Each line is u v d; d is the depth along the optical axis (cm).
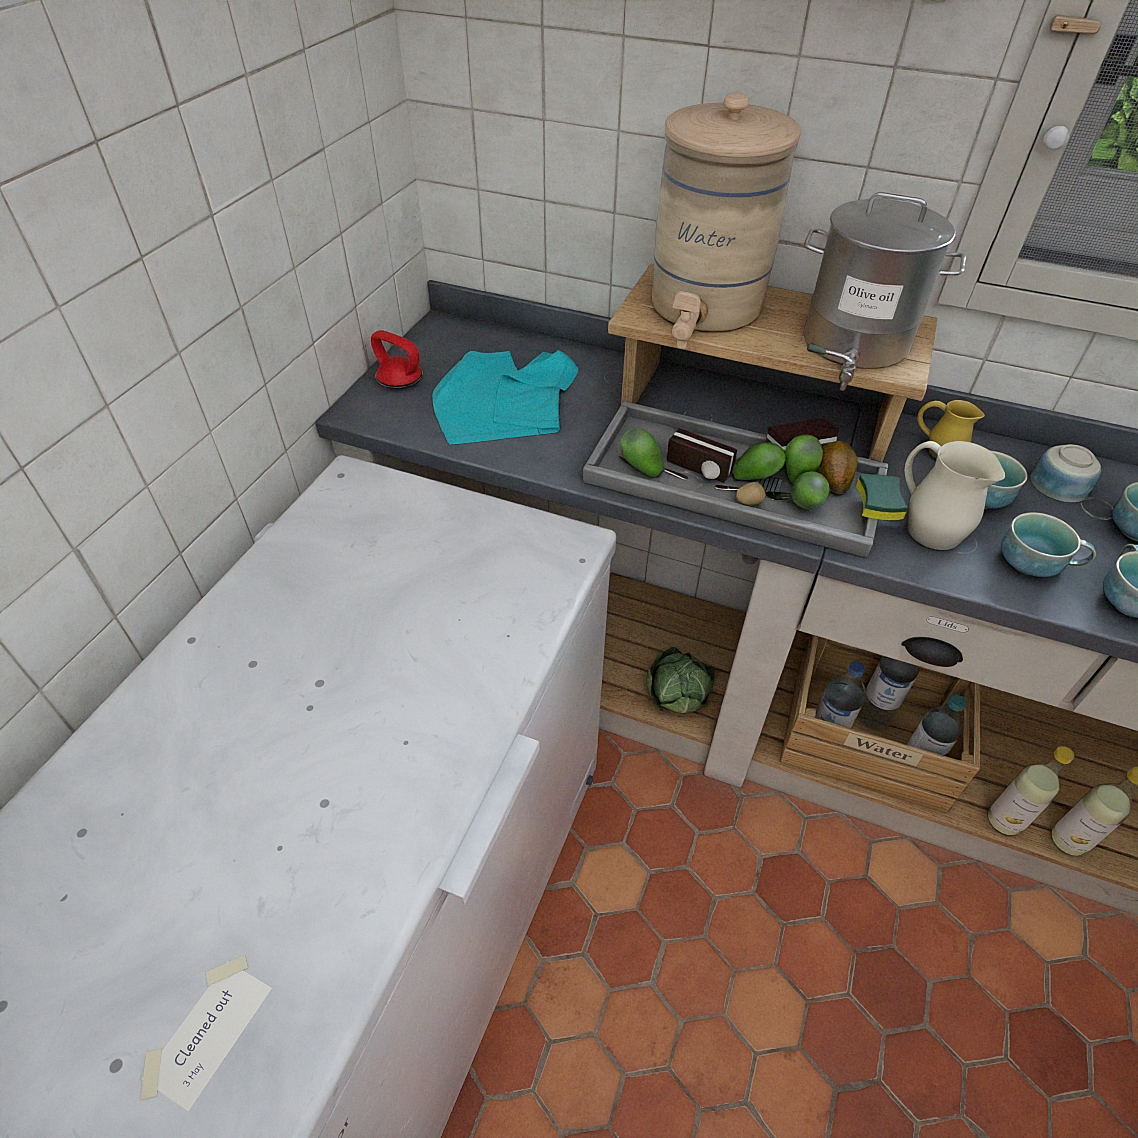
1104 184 139.6
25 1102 82.4
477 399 166.0
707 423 155.3
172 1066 84.7
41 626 114.5
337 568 134.4
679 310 141.8
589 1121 152.5
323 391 162.0
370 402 165.3
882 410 154.3
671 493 142.0
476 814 106.5
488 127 158.0
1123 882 171.8
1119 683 131.4
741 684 171.5
